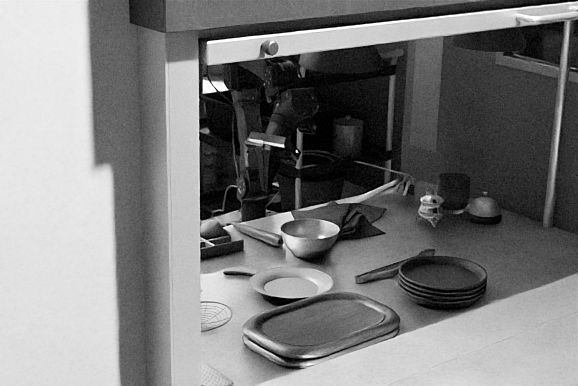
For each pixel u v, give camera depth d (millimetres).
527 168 2876
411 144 3165
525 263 2493
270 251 2494
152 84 1334
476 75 2936
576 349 1977
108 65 1322
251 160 2791
